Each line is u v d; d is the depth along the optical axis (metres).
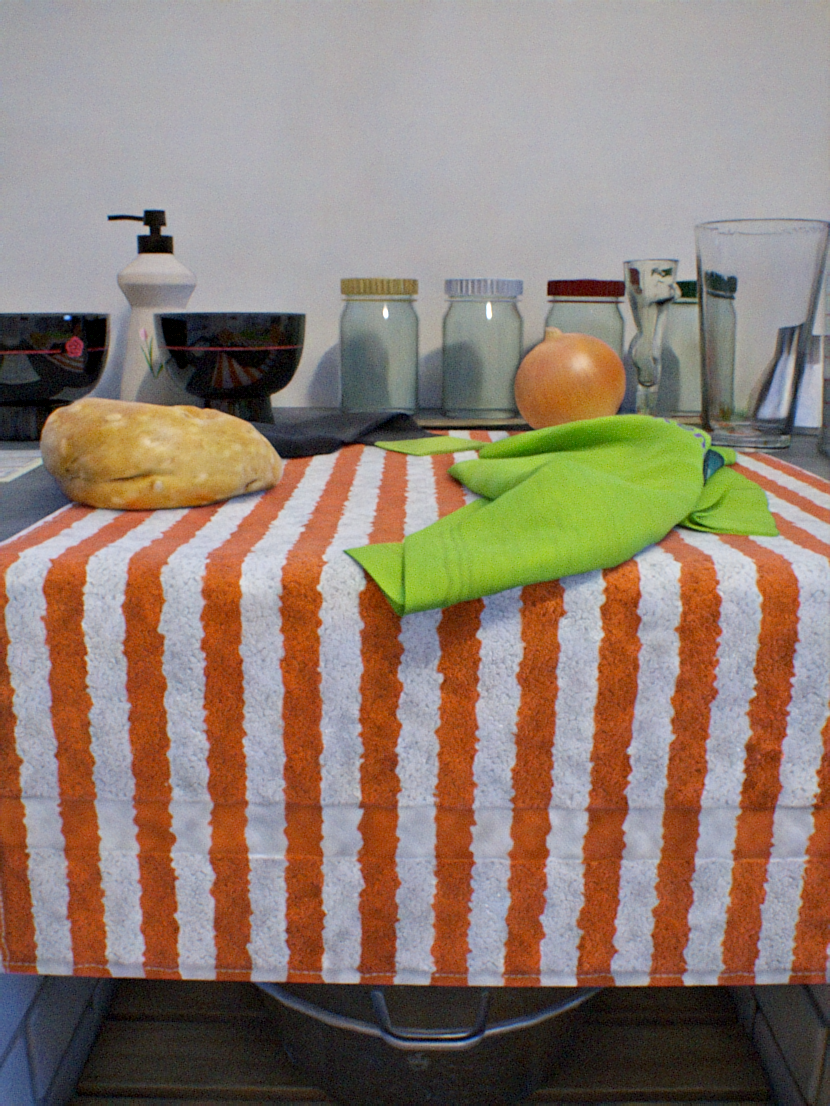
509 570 0.344
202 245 0.904
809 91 0.868
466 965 0.392
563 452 0.502
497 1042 0.610
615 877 0.383
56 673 0.363
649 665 0.362
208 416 0.509
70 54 0.861
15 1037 0.593
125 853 0.381
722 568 0.363
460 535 0.382
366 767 0.372
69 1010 0.676
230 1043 0.719
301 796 0.375
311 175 0.888
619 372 0.675
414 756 0.371
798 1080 0.640
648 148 0.882
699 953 0.391
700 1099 0.681
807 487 0.527
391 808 0.376
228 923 0.388
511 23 0.855
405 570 0.346
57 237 0.902
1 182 0.889
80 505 0.467
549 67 0.864
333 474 0.553
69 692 0.364
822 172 0.886
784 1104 0.666
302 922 0.388
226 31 0.857
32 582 0.358
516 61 0.863
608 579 0.359
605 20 0.854
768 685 0.364
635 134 0.879
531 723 0.367
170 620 0.358
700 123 0.876
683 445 0.460
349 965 0.393
